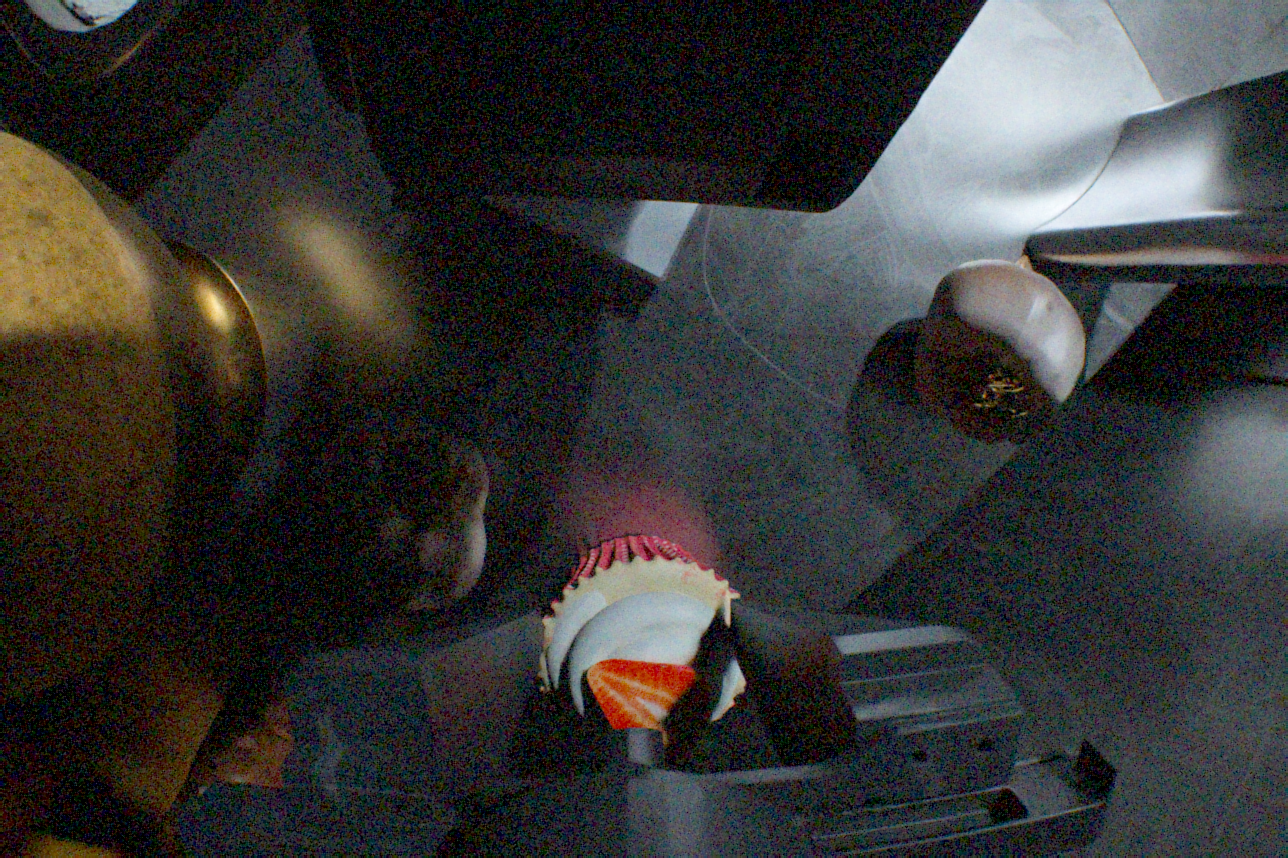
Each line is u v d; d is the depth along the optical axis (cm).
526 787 9.3
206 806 9.9
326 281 20.0
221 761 15.8
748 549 22.6
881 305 21.2
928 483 22.5
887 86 5.9
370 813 10.1
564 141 7.1
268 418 20.7
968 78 19.8
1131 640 16.7
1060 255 19.3
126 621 12.1
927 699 9.5
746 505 22.2
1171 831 11.7
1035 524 24.0
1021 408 17.6
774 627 13.7
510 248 20.2
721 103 6.6
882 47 5.4
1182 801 12.0
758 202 8.5
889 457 22.3
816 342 21.3
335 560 16.2
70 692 22.2
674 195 8.4
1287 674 12.0
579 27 5.9
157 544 12.0
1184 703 13.9
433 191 8.4
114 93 18.1
